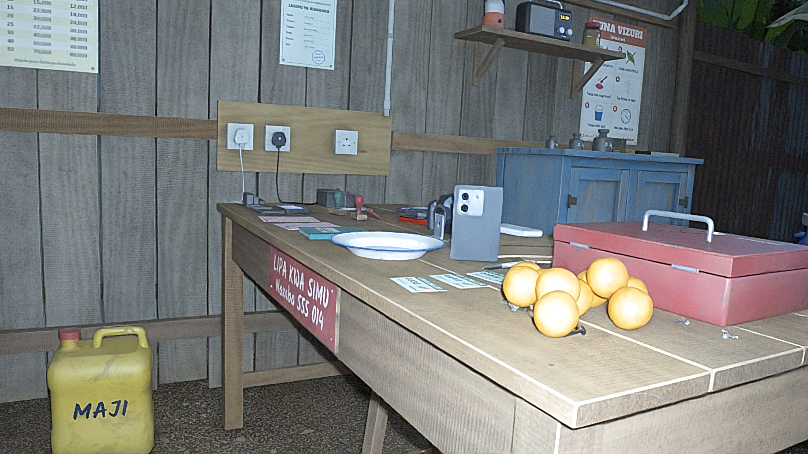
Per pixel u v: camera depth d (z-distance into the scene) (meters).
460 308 0.718
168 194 1.921
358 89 2.188
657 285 0.759
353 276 0.869
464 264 1.013
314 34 2.074
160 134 1.844
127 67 1.806
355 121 2.135
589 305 0.680
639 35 2.846
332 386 2.289
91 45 1.747
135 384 1.634
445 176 2.428
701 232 0.903
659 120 3.008
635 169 2.302
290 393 2.201
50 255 1.780
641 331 0.653
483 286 0.841
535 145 2.576
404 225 1.515
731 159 4.083
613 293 0.675
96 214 1.826
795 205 4.589
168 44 1.852
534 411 0.514
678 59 2.932
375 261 0.996
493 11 2.209
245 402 2.099
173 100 1.884
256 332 2.095
